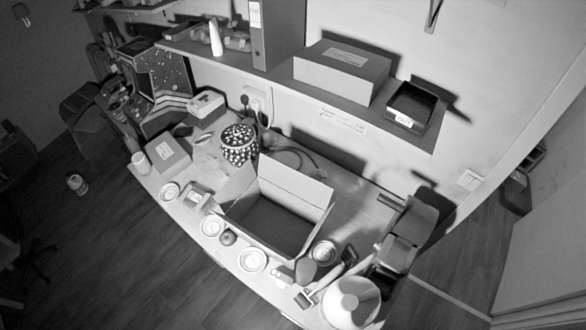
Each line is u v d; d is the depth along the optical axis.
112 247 1.618
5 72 1.629
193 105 1.150
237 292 1.477
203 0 0.904
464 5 0.407
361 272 0.767
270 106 1.130
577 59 0.291
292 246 0.833
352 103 0.574
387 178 0.957
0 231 0.953
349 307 0.483
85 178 2.061
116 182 2.038
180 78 1.180
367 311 0.550
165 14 1.130
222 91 1.296
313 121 1.020
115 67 1.513
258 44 0.610
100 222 1.754
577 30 0.269
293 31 0.675
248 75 0.674
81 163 2.196
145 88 1.166
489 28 0.401
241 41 0.727
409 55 0.589
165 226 1.775
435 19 0.471
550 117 0.396
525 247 1.301
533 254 1.160
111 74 1.916
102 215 1.800
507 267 1.391
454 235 1.680
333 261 0.776
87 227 1.710
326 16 0.663
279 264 0.795
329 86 0.593
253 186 0.871
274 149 1.105
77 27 2.137
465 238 1.653
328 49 0.618
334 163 1.074
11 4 1.387
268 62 0.656
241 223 0.890
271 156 1.101
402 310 1.356
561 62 0.325
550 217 1.172
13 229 1.105
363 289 0.591
